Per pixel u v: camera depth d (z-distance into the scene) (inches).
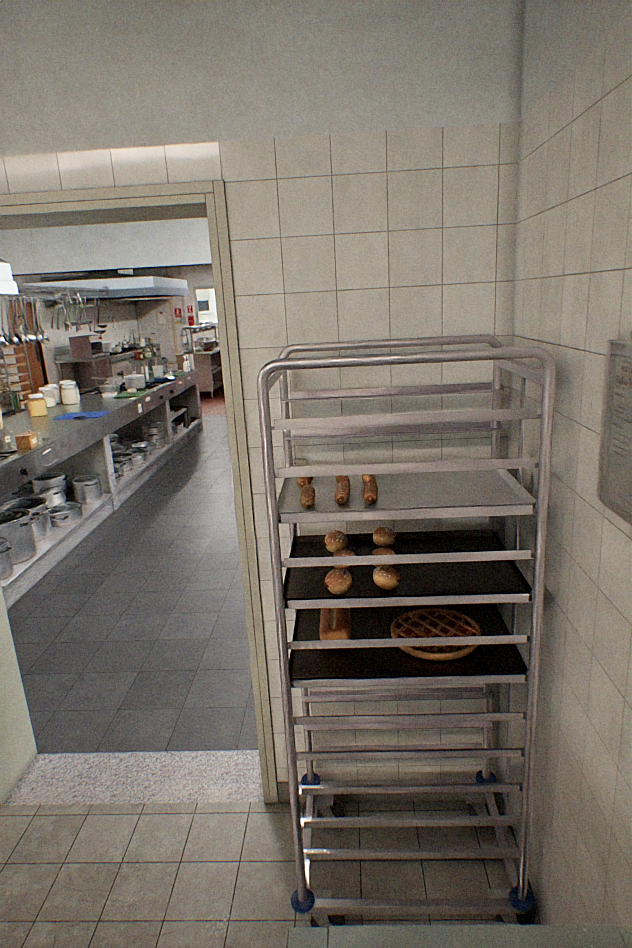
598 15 43.33
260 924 71.28
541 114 56.14
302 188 65.52
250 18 61.28
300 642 58.43
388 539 68.56
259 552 77.71
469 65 61.74
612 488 43.54
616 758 45.34
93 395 262.63
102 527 205.32
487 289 67.74
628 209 40.00
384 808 86.48
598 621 47.67
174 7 61.25
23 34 62.40
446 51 61.46
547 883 63.85
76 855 81.67
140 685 117.85
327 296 68.57
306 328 69.65
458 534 71.72
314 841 81.82
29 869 79.98
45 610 149.83
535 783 66.79
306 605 57.29
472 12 60.45
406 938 33.98
